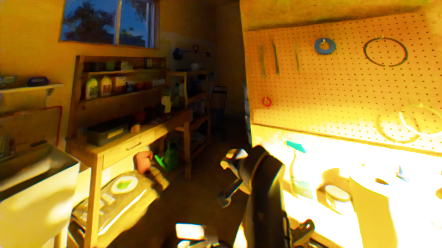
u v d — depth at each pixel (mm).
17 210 819
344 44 817
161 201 1773
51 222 925
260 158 361
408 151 675
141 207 1454
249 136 2318
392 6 764
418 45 691
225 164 511
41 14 1460
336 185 771
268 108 951
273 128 941
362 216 462
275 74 924
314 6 927
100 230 1200
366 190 452
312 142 841
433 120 642
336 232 599
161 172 1916
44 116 1390
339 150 783
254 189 338
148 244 1353
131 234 1436
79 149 1346
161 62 2456
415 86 678
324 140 817
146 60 2221
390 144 690
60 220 960
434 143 632
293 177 773
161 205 1723
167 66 2817
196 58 3695
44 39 1456
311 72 870
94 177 1171
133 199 1459
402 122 654
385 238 417
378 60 746
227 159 496
